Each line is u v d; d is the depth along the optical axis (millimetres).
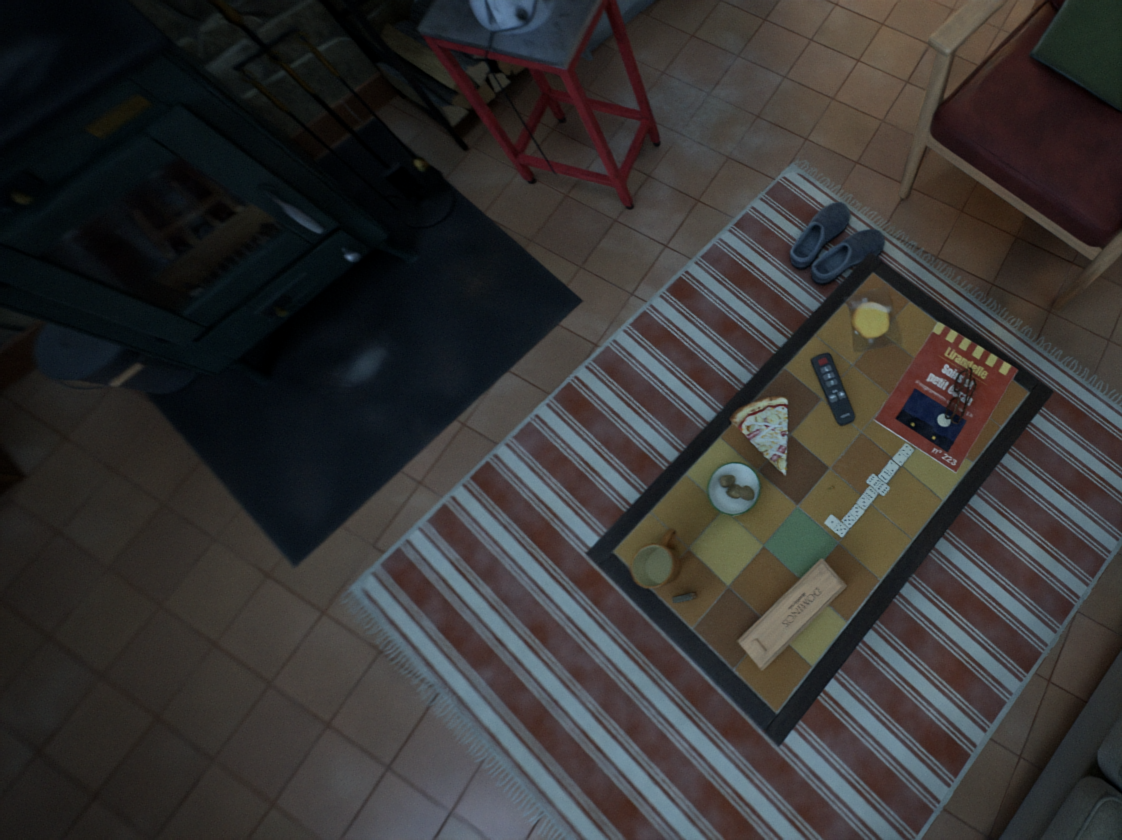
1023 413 1269
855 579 1167
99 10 1081
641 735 1465
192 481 1646
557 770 1442
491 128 1688
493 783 1437
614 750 1455
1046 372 1753
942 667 1515
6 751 1451
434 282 1827
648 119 1855
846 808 1422
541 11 1370
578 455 1670
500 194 1928
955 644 1531
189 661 1512
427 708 1485
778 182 1943
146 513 1620
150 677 1501
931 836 1410
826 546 1185
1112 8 1356
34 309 1187
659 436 1688
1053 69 1544
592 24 1420
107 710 1479
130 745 1456
